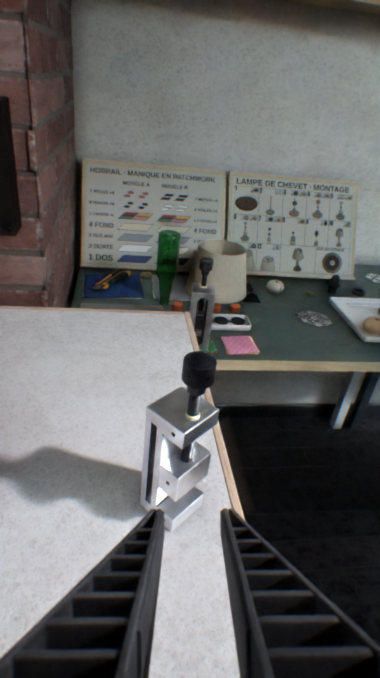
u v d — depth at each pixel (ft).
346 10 3.889
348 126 4.457
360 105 4.364
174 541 1.450
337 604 4.206
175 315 2.812
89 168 4.213
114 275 4.073
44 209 2.632
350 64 4.158
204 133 4.323
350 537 4.861
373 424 6.587
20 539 1.400
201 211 4.416
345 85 4.250
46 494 1.555
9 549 1.368
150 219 4.340
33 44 2.156
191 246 4.425
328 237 4.652
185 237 4.409
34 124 2.235
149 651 0.345
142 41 3.857
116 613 0.333
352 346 3.506
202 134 4.325
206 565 1.390
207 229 4.439
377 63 4.182
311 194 4.588
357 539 4.849
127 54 3.895
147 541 0.443
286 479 5.483
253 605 0.316
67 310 2.724
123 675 0.243
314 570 4.480
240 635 0.328
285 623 0.297
